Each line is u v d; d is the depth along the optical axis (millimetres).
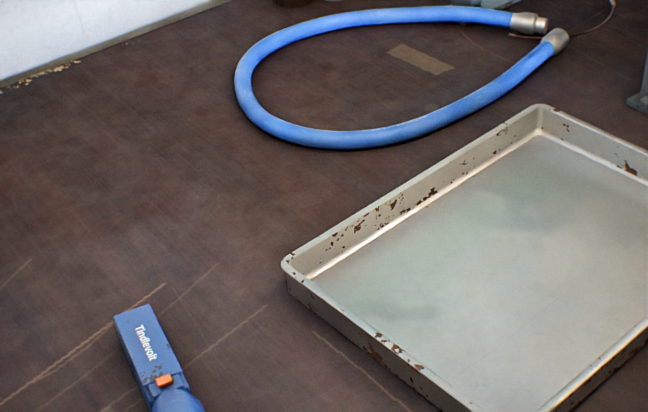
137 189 831
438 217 770
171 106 936
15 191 840
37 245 779
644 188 784
